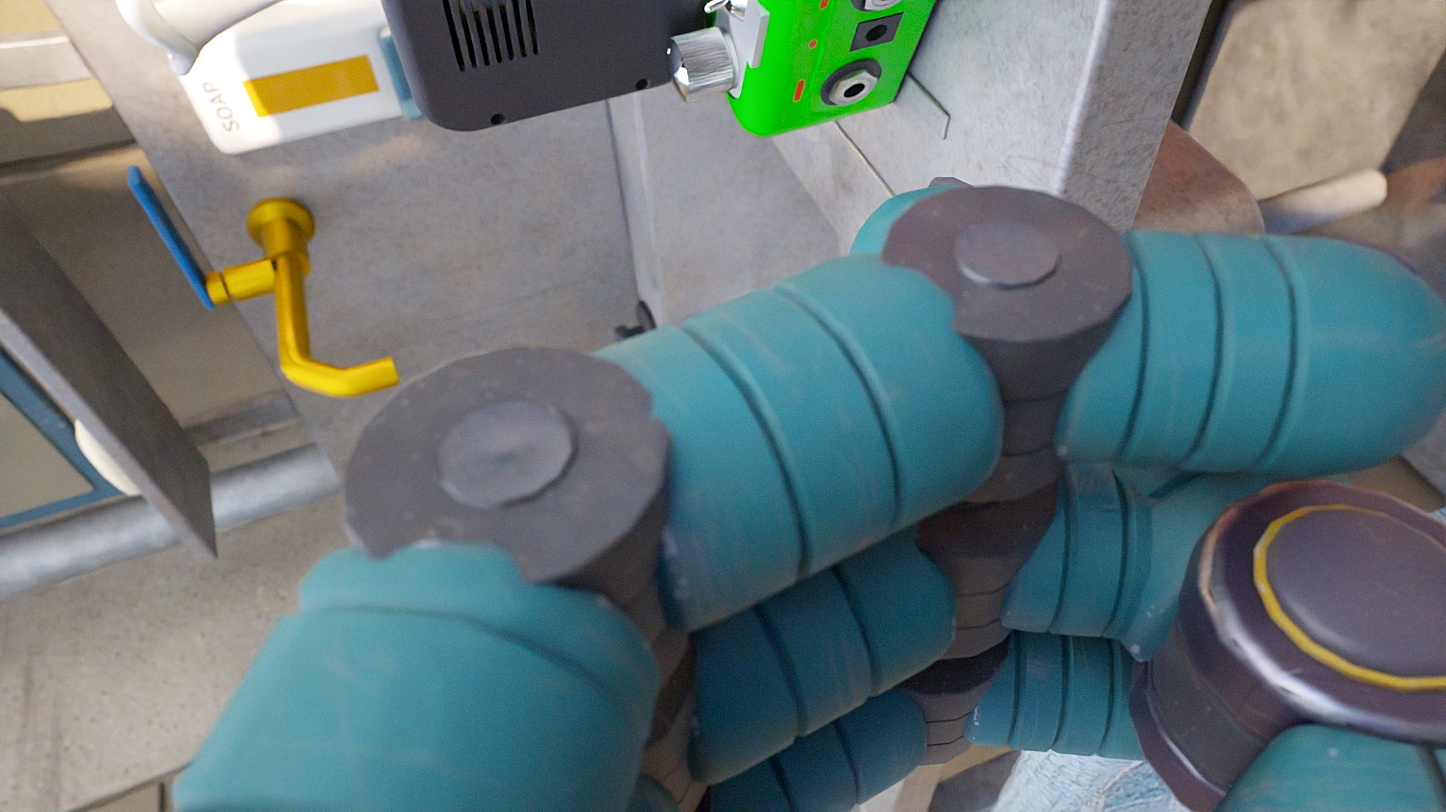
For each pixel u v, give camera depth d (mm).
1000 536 125
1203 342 100
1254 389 100
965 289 101
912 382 95
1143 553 127
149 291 934
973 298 100
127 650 1049
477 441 87
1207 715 120
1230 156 1000
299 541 1127
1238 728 116
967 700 154
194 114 639
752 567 92
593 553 80
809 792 147
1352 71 849
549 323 880
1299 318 100
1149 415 102
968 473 101
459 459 86
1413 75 803
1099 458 109
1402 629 107
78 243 878
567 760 74
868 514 96
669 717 109
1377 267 103
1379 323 99
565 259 835
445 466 85
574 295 867
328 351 811
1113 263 103
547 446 86
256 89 579
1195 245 107
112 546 971
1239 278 102
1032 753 369
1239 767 119
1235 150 992
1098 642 157
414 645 73
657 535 86
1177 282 102
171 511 732
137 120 629
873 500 96
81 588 1096
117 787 962
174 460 762
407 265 780
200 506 785
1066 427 106
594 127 755
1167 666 127
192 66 354
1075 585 128
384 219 744
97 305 925
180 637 1056
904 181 324
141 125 632
